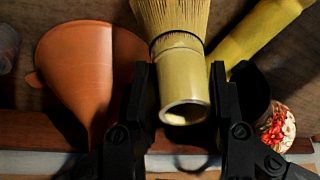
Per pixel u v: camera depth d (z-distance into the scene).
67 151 0.233
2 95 0.180
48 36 0.137
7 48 0.116
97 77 0.152
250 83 0.250
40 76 0.168
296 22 0.193
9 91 0.179
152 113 0.111
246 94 0.266
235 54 0.174
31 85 0.178
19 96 0.191
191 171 0.329
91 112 0.155
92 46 0.147
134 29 0.163
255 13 0.153
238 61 0.180
